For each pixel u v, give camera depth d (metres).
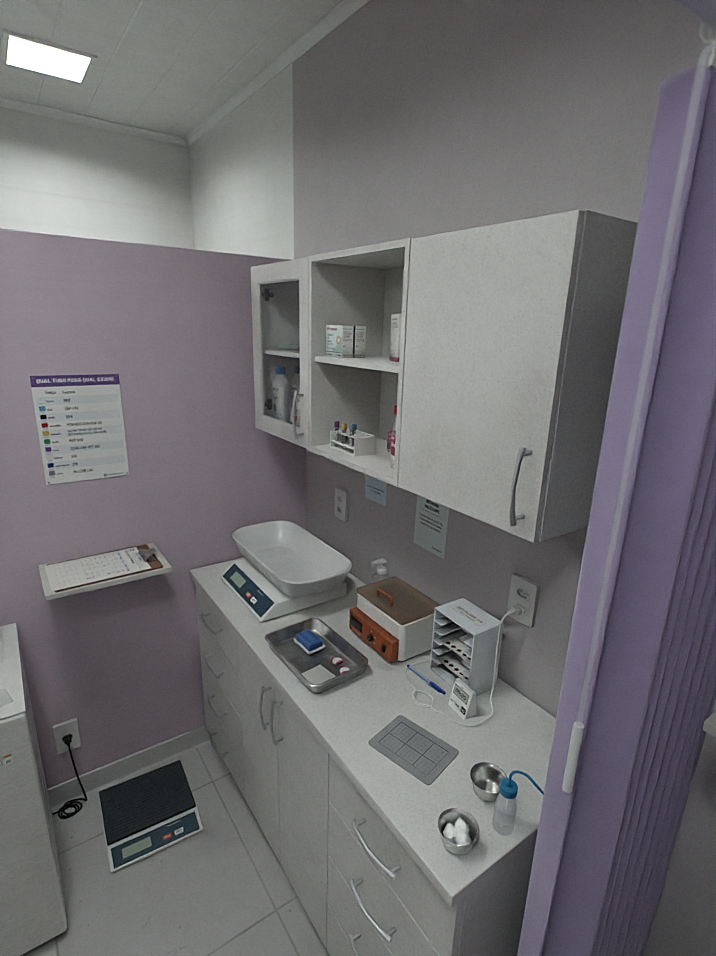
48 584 1.655
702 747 1.061
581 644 0.754
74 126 2.589
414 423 1.227
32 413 1.658
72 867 1.809
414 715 1.339
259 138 2.218
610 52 1.013
